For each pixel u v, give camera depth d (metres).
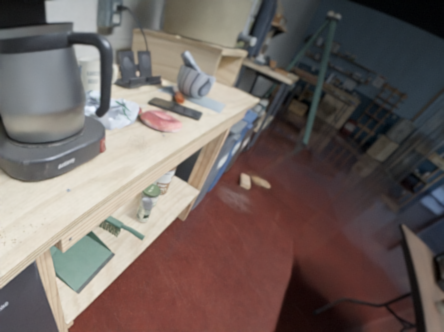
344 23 2.056
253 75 2.102
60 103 0.246
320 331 1.073
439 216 2.051
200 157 1.060
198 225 1.461
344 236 1.494
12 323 0.442
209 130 0.445
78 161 0.322
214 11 0.389
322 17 2.276
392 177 2.530
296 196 1.720
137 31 0.558
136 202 1.153
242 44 1.168
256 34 1.074
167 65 0.601
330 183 1.948
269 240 1.419
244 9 0.366
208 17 0.410
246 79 2.010
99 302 1.201
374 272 1.295
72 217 0.289
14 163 0.291
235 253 1.354
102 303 1.198
